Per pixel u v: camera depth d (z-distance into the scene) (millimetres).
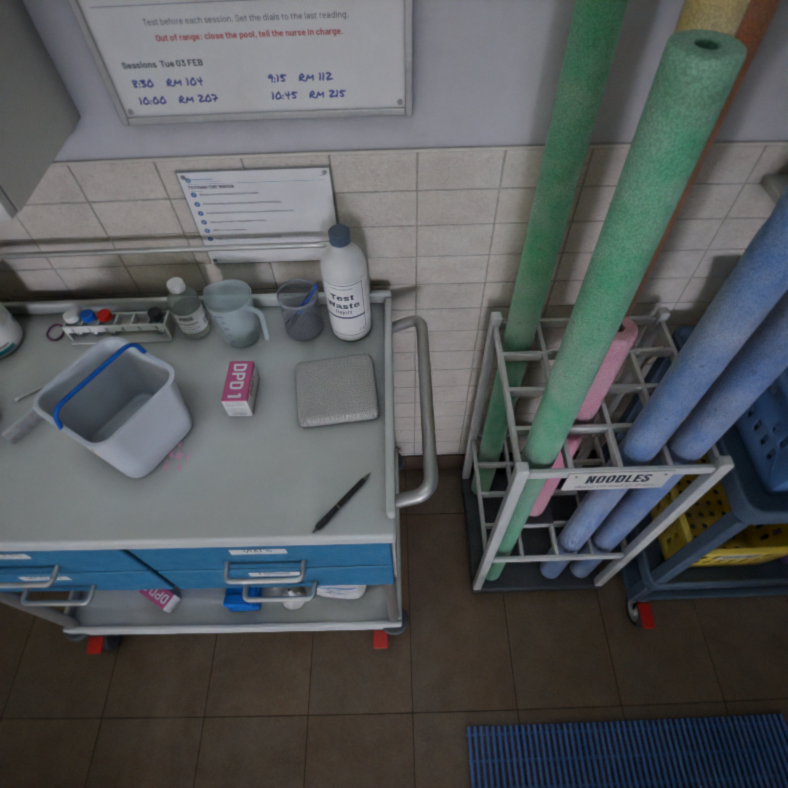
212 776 1407
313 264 1121
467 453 1697
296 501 894
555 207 859
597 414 1642
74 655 1584
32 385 1044
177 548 893
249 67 783
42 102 758
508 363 1208
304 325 1116
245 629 1437
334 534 860
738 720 1456
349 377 1014
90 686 1535
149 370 928
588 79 694
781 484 960
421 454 1833
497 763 1404
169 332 1089
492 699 1501
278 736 1458
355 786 1391
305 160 925
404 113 842
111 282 1148
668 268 1150
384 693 1515
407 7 720
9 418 1000
